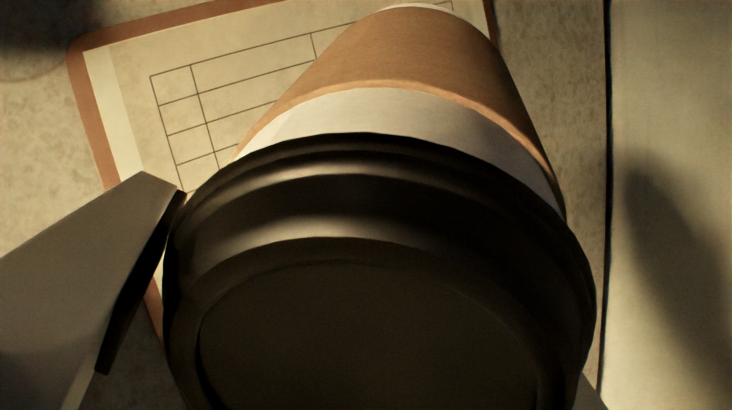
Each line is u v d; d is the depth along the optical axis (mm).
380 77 94
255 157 78
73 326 61
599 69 409
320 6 277
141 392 254
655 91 405
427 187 72
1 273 61
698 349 400
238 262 73
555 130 387
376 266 73
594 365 450
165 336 84
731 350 378
